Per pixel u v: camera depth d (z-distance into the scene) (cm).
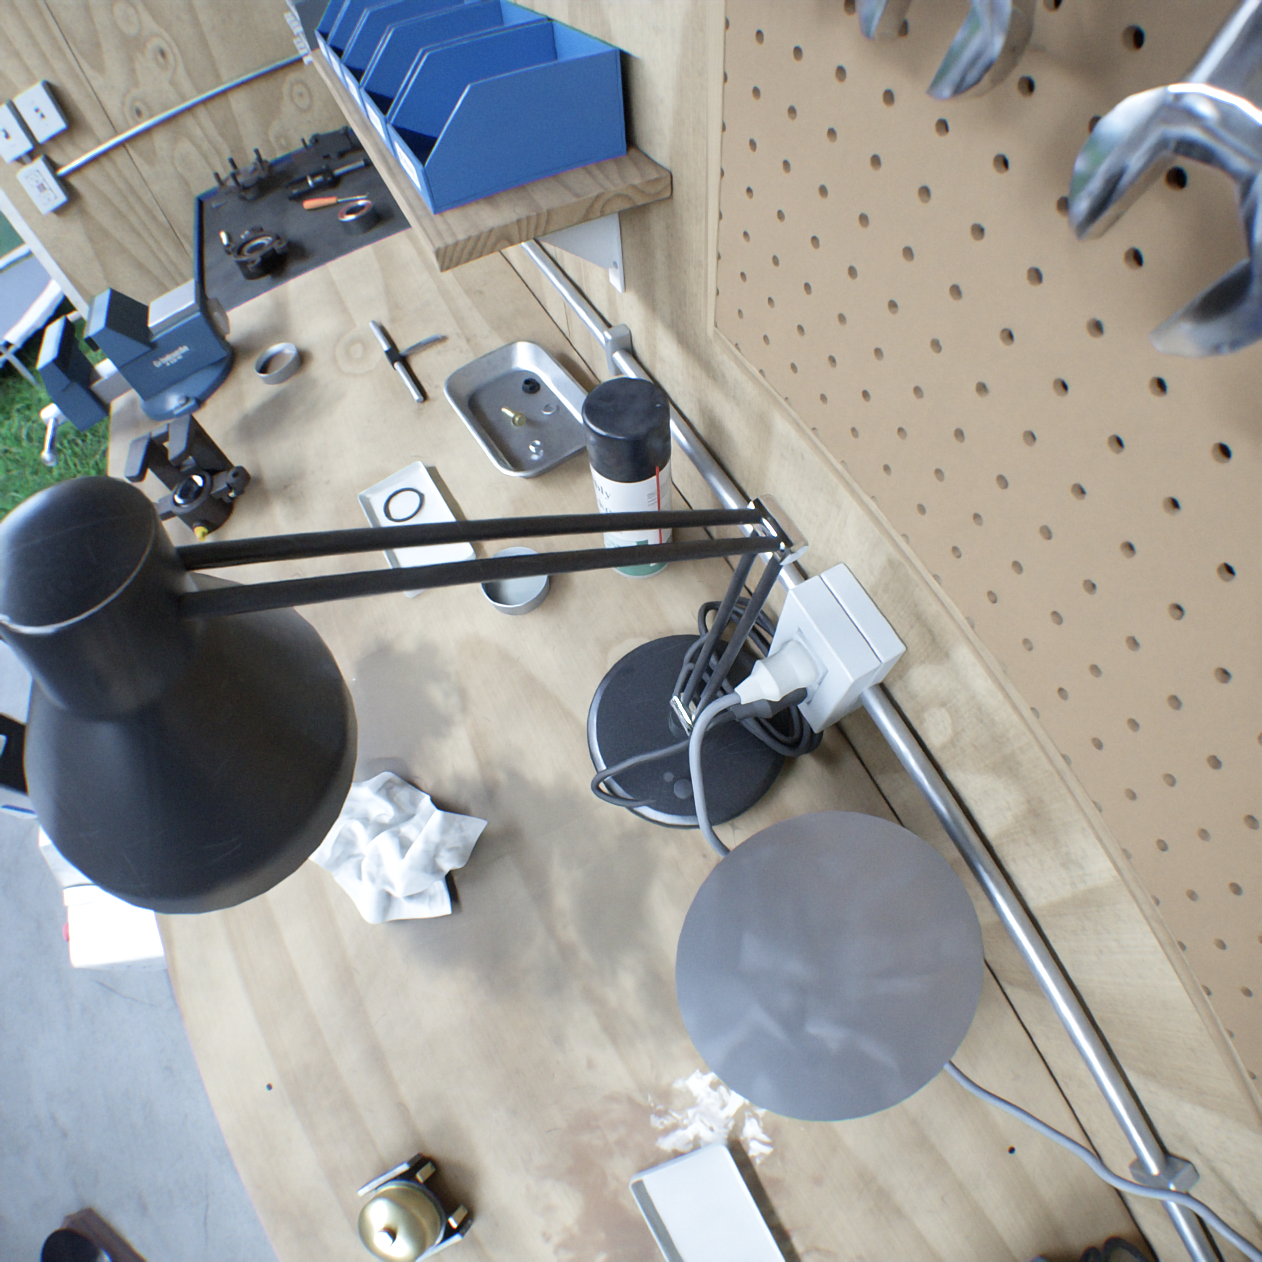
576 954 48.1
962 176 16.5
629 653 57.3
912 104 16.4
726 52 22.1
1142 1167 28.5
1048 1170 37.5
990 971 45.5
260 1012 45.7
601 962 47.7
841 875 34.0
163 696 15.4
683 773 52.1
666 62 29.5
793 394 33.2
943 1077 42.1
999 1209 36.6
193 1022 44.9
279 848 19.4
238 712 17.7
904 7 11.2
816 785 53.1
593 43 31.9
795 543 30.2
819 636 39.8
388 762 55.2
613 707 54.8
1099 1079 31.1
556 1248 37.5
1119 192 9.3
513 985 47.1
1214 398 12.8
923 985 31.0
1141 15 8.9
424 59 33.1
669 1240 37.5
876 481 30.1
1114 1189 35.8
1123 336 14.6
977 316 19.3
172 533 67.9
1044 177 14.0
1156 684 18.8
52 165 93.3
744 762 52.3
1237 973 18.2
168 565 14.4
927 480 26.4
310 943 48.4
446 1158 40.8
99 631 12.4
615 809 53.0
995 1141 39.3
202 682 16.5
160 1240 94.4
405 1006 46.3
